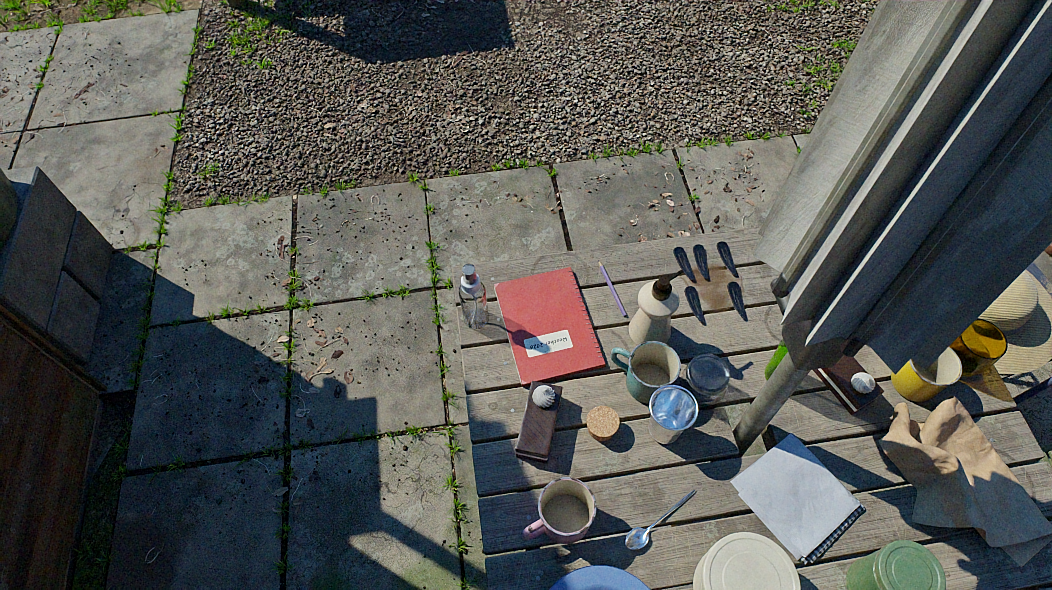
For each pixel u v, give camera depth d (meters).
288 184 2.365
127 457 1.838
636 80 2.632
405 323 2.054
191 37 2.792
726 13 2.840
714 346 1.183
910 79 0.479
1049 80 0.407
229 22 2.818
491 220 2.261
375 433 1.869
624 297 1.238
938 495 1.009
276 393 1.935
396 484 1.793
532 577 0.985
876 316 0.625
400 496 1.776
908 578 0.870
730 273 1.264
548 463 1.075
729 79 2.630
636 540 1.008
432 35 2.784
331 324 2.055
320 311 2.080
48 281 1.857
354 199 2.315
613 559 0.997
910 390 1.102
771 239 0.702
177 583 1.664
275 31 2.804
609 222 2.252
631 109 2.546
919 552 0.888
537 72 2.653
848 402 1.105
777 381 0.937
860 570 0.936
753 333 1.196
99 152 2.448
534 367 1.152
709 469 1.067
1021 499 1.016
